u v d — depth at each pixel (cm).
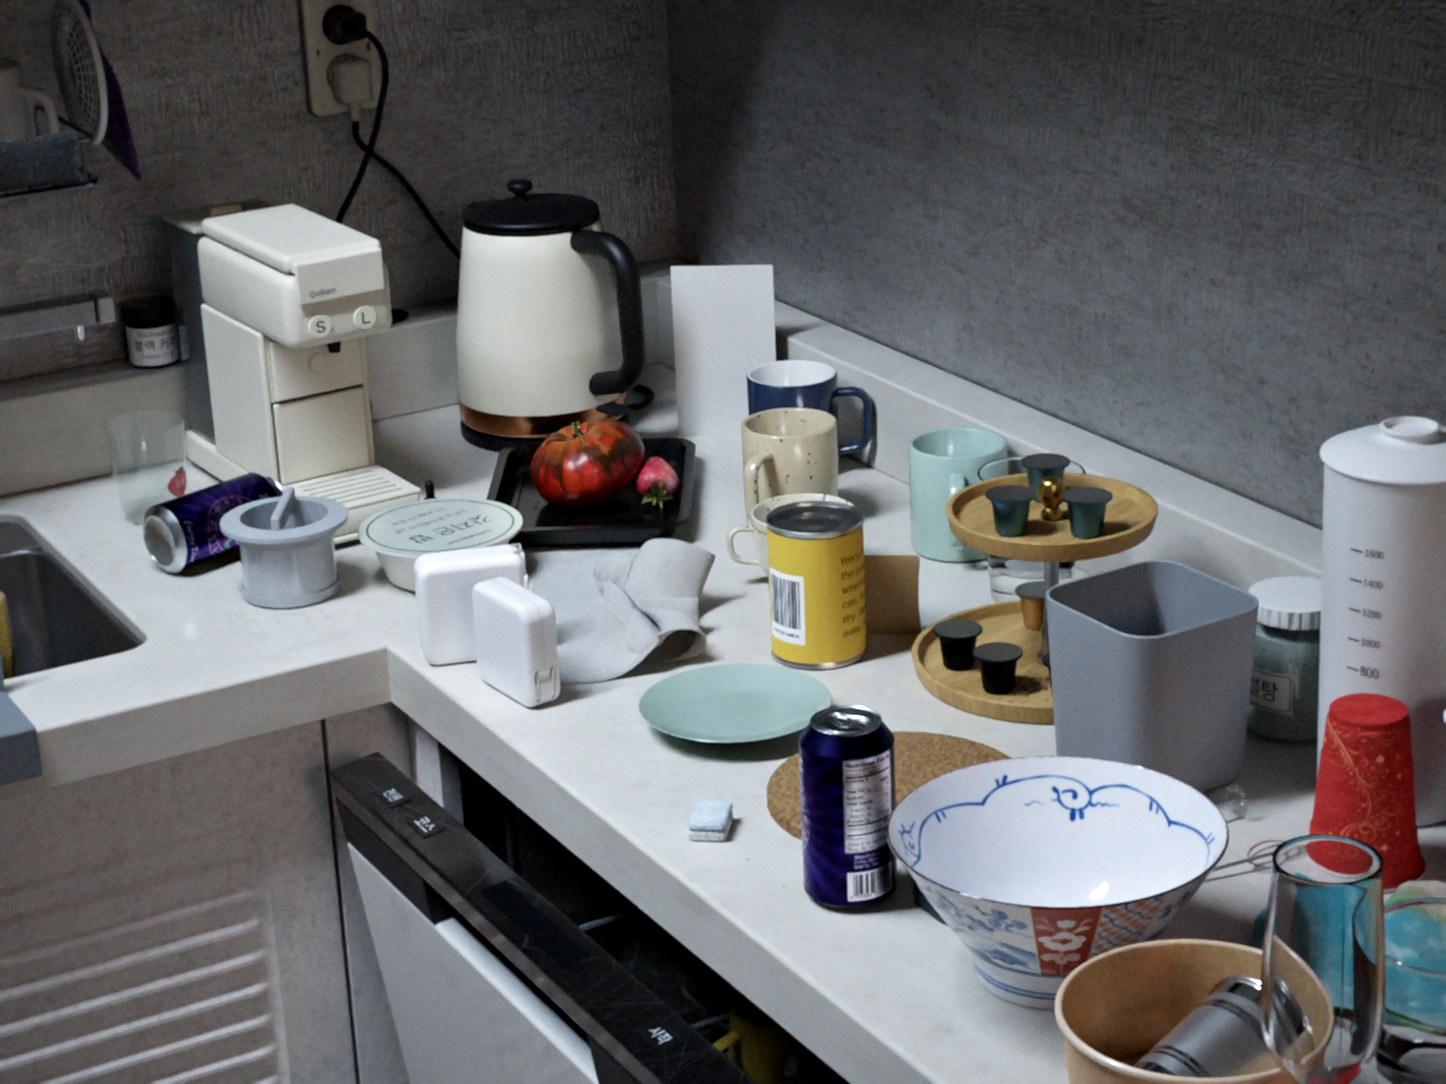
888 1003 165.6
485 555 214.7
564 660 215.8
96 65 238.0
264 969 226.5
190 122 262.7
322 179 271.0
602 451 244.1
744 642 218.2
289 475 246.3
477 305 260.7
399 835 205.5
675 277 261.4
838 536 209.1
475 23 274.4
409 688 218.3
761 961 173.7
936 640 215.3
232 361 247.9
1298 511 213.4
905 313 256.7
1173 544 217.9
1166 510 217.7
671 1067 173.4
